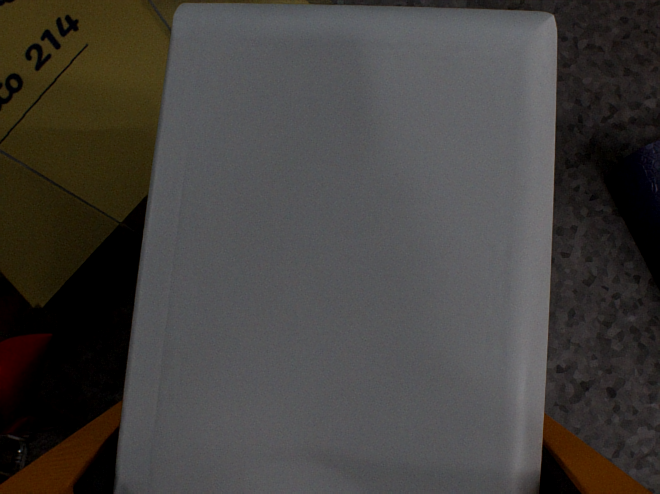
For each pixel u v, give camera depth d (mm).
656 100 176
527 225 83
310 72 89
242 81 90
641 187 159
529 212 83
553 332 169
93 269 177
